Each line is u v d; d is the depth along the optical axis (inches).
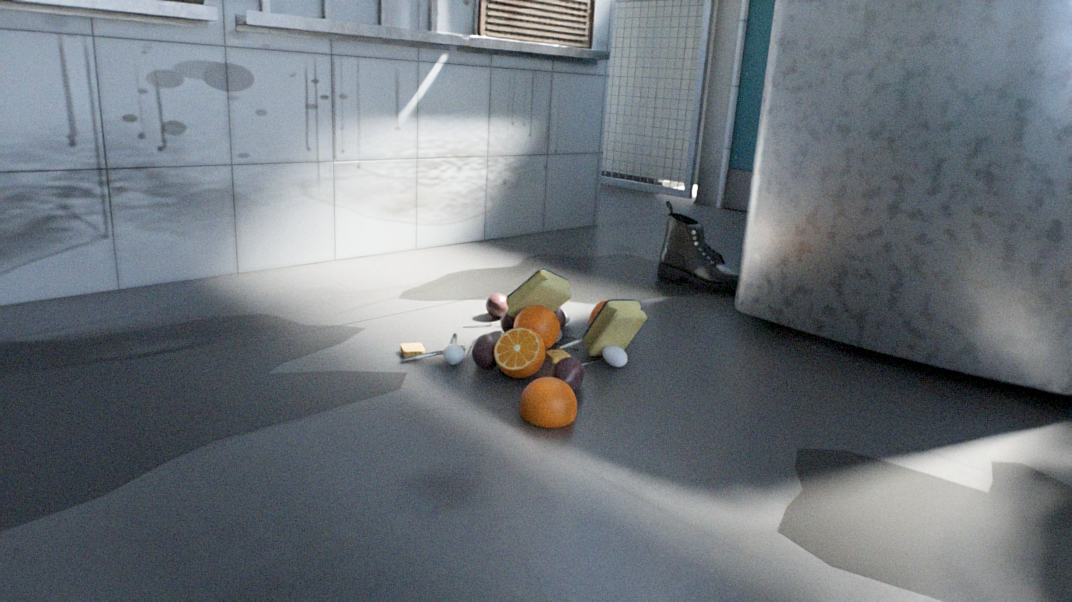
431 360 59.16
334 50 82.43
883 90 58.97
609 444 46.96
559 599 32.52
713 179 147.62
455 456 44.32
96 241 70.08
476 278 84.46
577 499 40.48
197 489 39.27
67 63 65.15
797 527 39.05
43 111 64.74
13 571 32.23
